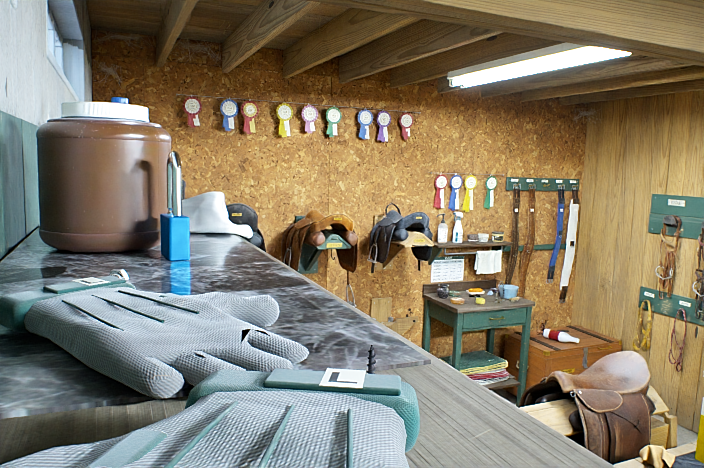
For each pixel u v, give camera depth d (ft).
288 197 12.404
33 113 2.855
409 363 0.866
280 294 1.290
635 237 14.267
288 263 11.655
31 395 0.696
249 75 11.714
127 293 1.006
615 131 14.765
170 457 0.403
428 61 11.433
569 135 15.467
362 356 0.887
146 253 1.792
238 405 0.500
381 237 12.351
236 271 1.545
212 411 0.487
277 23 7.574
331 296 1.319
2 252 1.703
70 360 0.823
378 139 12.958
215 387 0.552
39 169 1.725
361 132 12.751
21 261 1.584
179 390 0.731
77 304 0.919
